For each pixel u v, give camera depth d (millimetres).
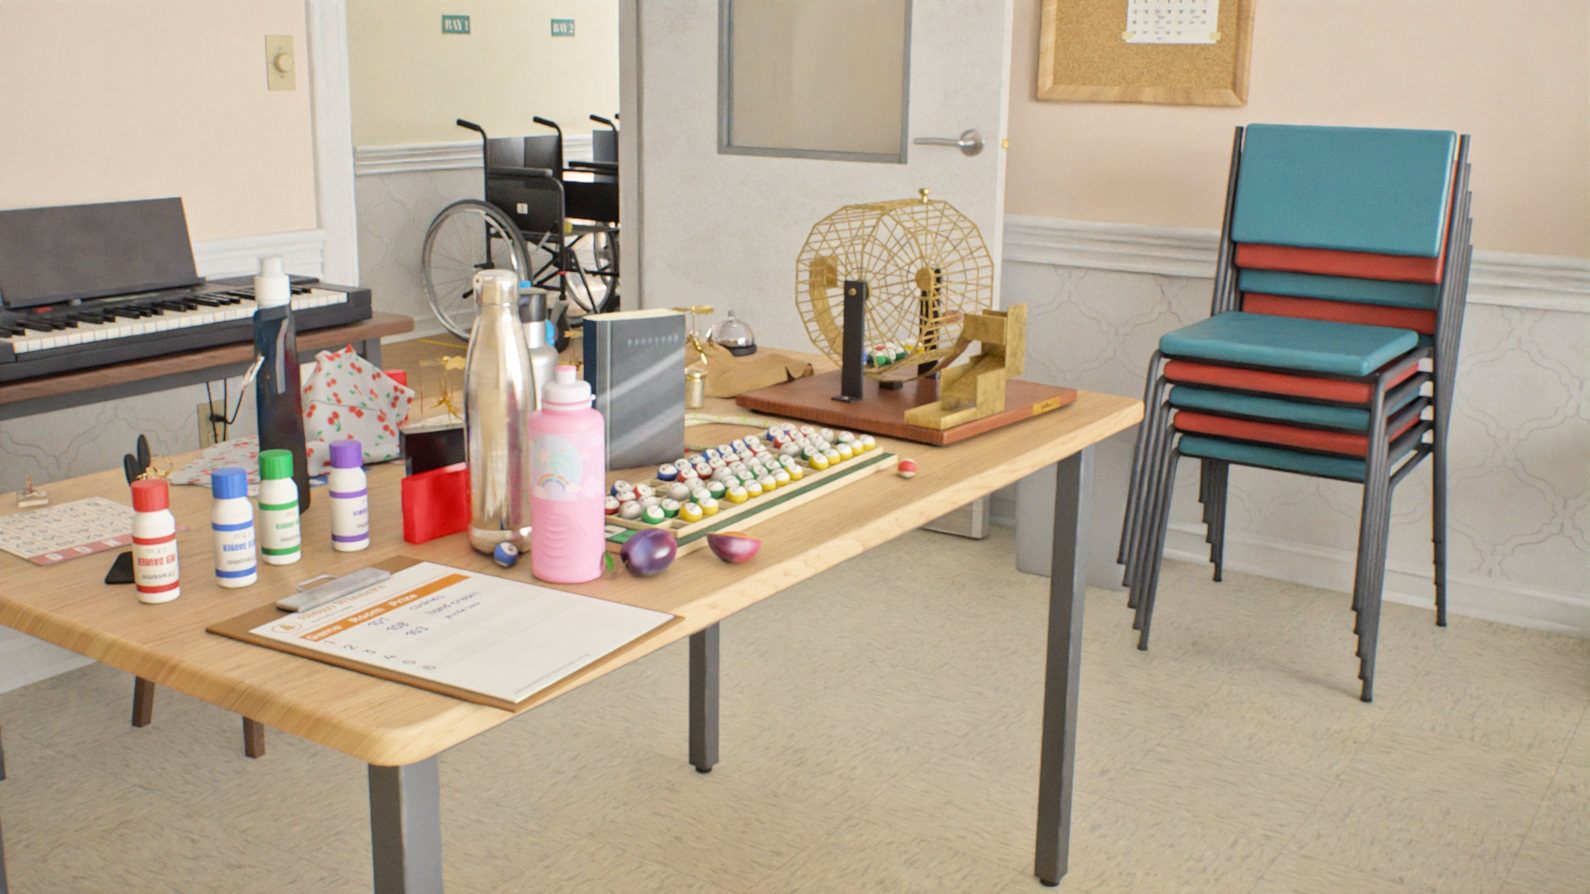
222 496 1375
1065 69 3842
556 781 2681
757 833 2512
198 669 1218
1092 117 3839
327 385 1848
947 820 2564
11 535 1529
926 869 2409
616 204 6693
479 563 1472
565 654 1239
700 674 2668
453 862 2410
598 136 7208
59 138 2964
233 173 3290
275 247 3384
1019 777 2720
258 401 1504
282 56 3322
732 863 2418
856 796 2642
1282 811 2611
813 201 4102
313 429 1822
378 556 1488
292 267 3440
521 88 7072
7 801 2583
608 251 7171
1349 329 3123
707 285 4333
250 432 3416
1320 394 2920
